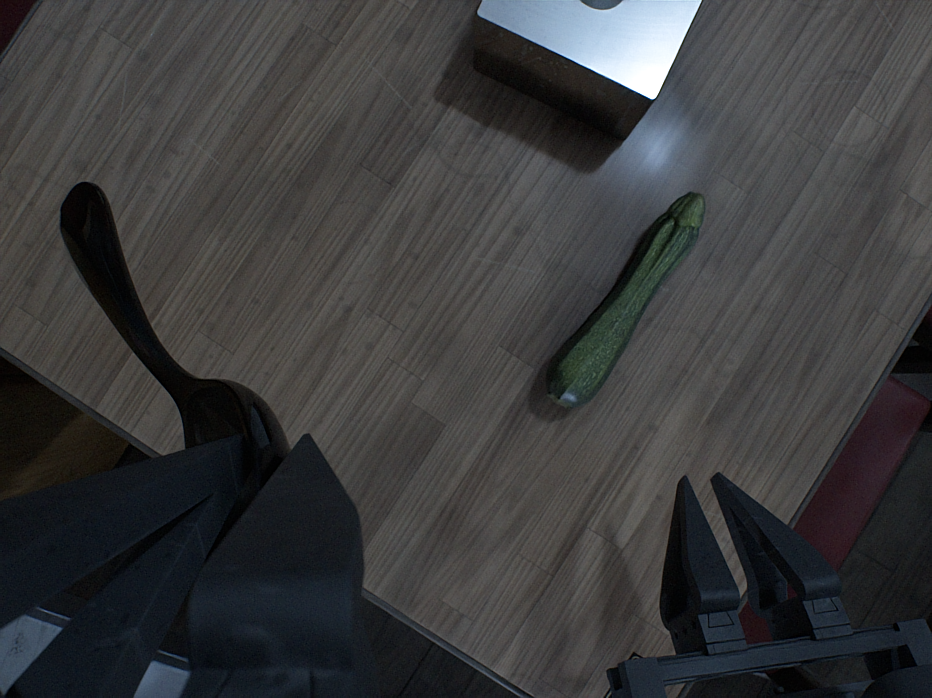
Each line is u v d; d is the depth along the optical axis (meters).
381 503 0.425
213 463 0.127
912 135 0.434
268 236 0.426
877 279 0.432
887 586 1.133
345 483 0.425
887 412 0.688
